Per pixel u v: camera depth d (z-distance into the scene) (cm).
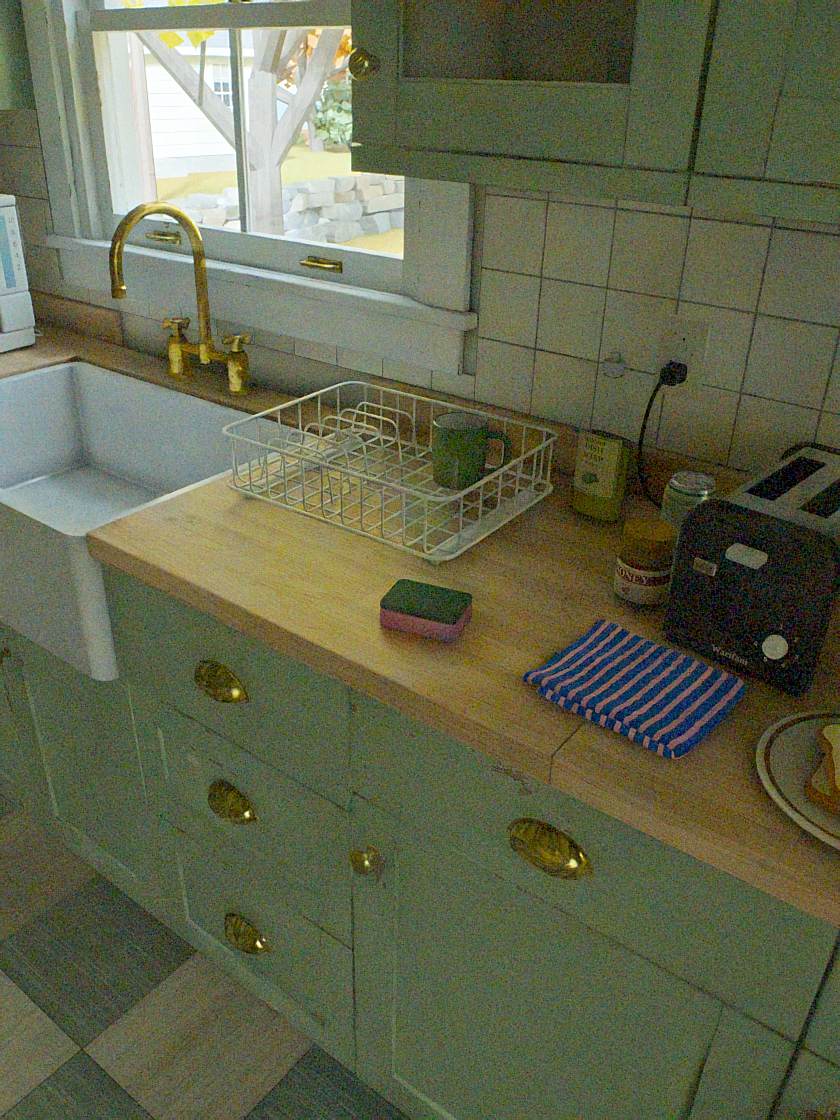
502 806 95.5
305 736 113.2
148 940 173.1
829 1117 83.7
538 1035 108.1
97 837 170.0
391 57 103.3
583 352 138.4
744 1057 87.5
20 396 189.6
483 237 141.6
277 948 141.4
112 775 155.2
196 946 158.7
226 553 120.3
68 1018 158.1
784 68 80.0
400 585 107.5
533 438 147.9
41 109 194.4
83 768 161.8
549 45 122.6
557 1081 109.2
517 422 136.8
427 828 104.9
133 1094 146.5
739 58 81.6
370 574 116.2
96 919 177.1
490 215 139.4
